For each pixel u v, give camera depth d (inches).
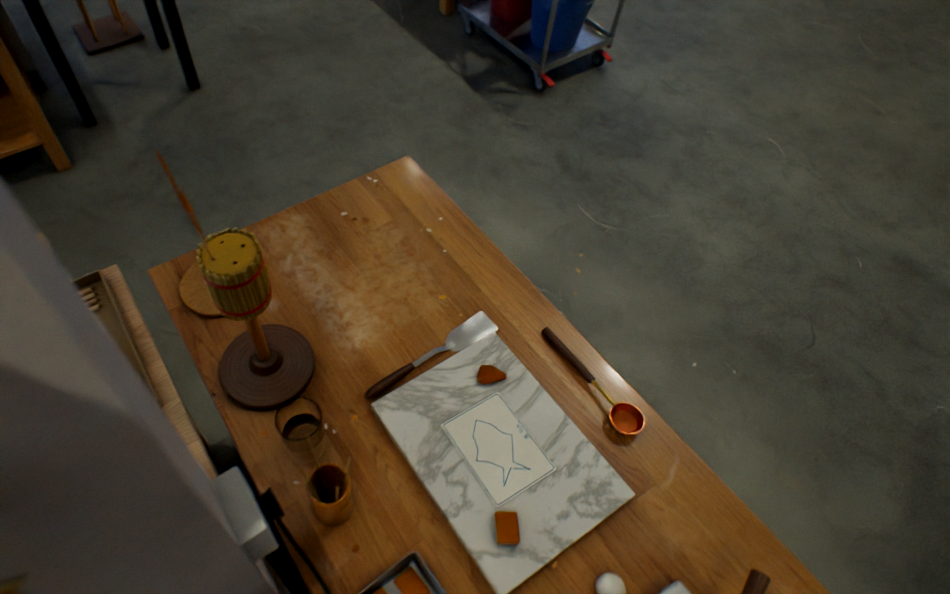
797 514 68.53
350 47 122.24
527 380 43.14
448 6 128.13
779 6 132.37
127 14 127.39
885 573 64.96
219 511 25.74
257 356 43.25
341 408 42.62
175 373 78.54
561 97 113.05
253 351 44.23
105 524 19.22
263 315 47.20
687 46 123.13
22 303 11.85
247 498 28.69
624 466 40.30
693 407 76.19
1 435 13.98
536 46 114.14
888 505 69.19
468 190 98.54
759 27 127.42
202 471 27.43
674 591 33.43
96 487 17.55
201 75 116.42
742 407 76.24
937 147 105.42
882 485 70.54
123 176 99.96
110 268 48.84
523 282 49.25
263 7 130.94
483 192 98.29
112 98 112.09
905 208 96.75
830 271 89.13
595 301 85.69
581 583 36.09
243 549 27.84
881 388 77.93
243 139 105.57
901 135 107.24
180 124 107.84
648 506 38.77
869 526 67.81
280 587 41.04
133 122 108.08
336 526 37.91
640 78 116.67
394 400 42.15
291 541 34.14
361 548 37.16
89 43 121.02
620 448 41.03
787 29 127.03
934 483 70.72
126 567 22.07
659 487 39.49
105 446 16.46
